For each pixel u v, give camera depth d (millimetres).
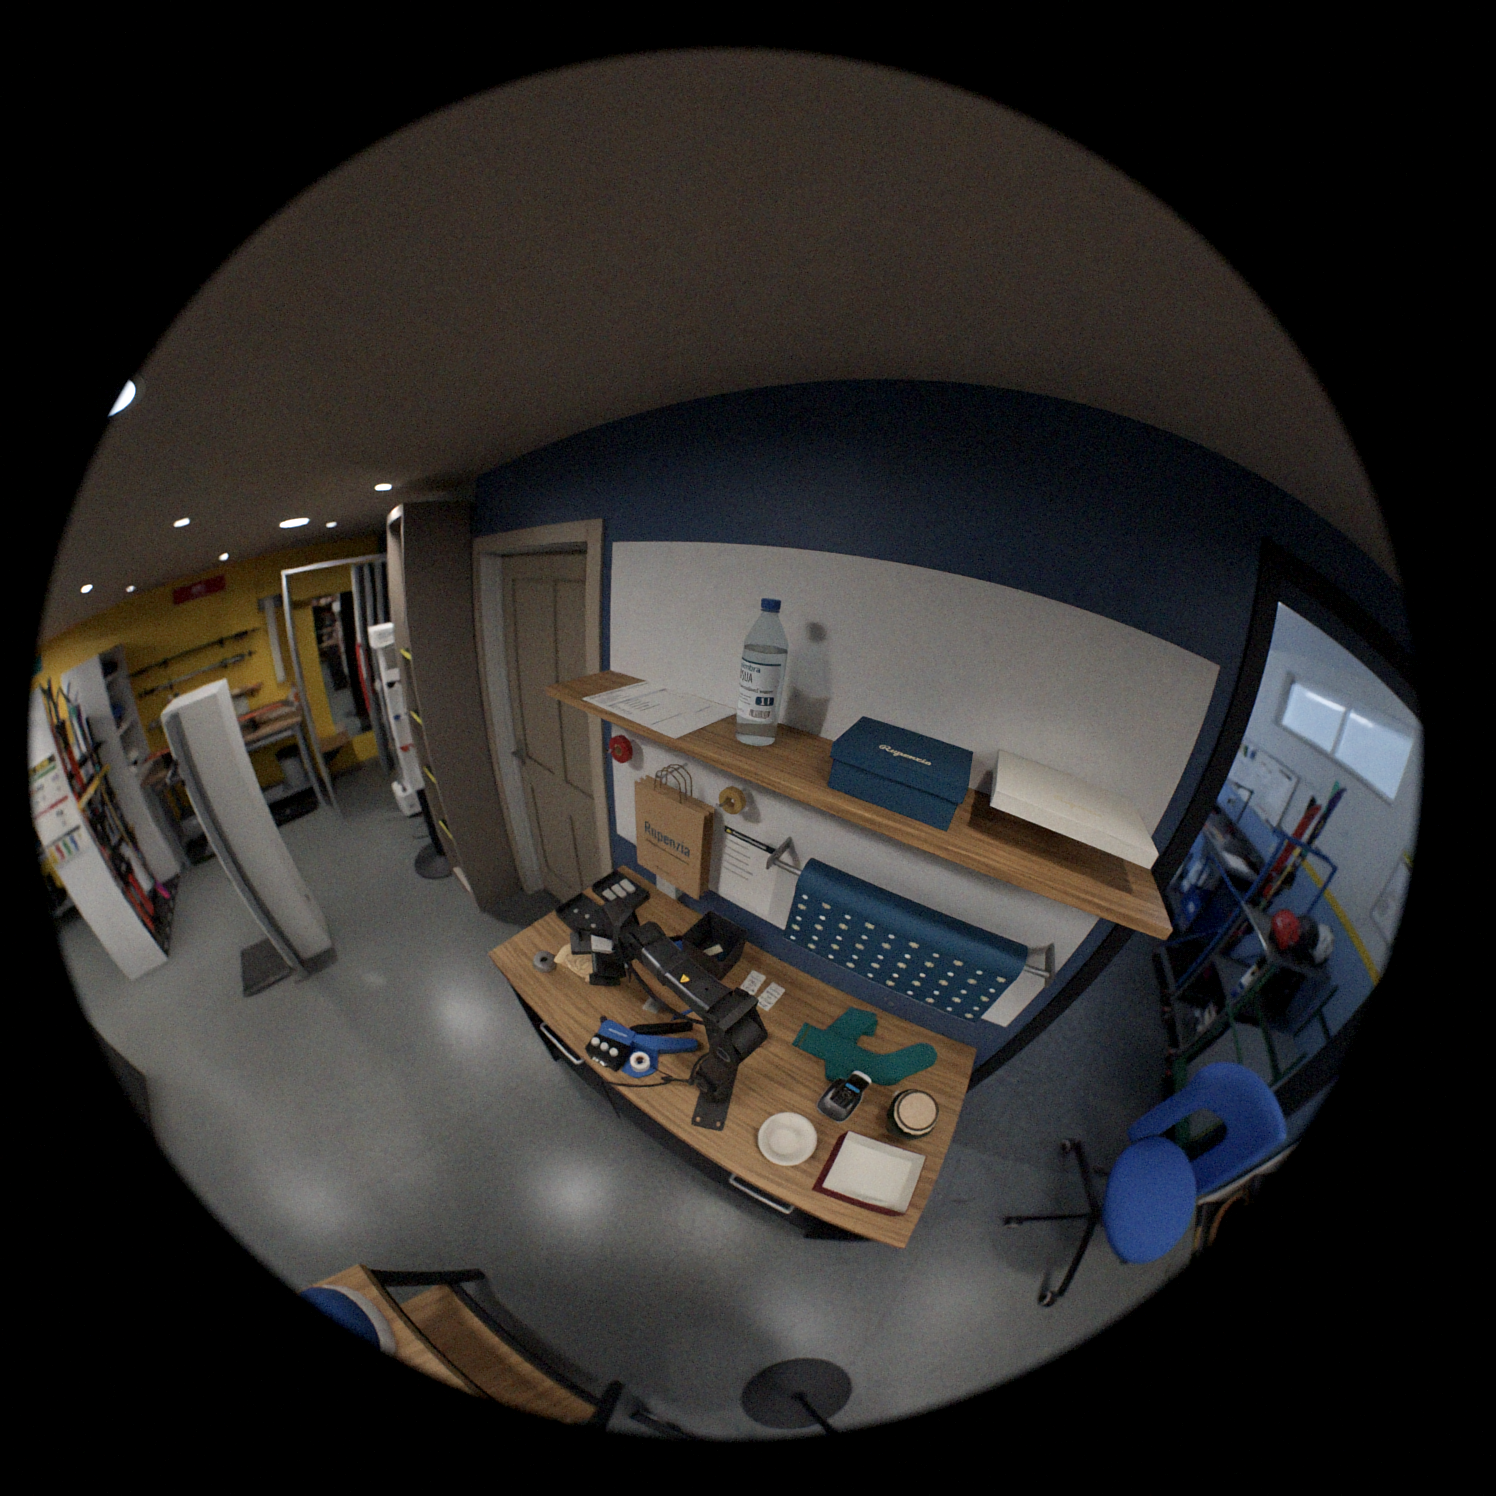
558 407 733
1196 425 197
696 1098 720
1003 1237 550
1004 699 585
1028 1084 1225
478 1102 1103
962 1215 716
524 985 933
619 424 862
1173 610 370
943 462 524
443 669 1574
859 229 172
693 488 814
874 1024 907
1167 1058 982
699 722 821
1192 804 404
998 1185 794
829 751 751
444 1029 1369
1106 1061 1179
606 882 1355
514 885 2279
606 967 761
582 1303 419
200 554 876
